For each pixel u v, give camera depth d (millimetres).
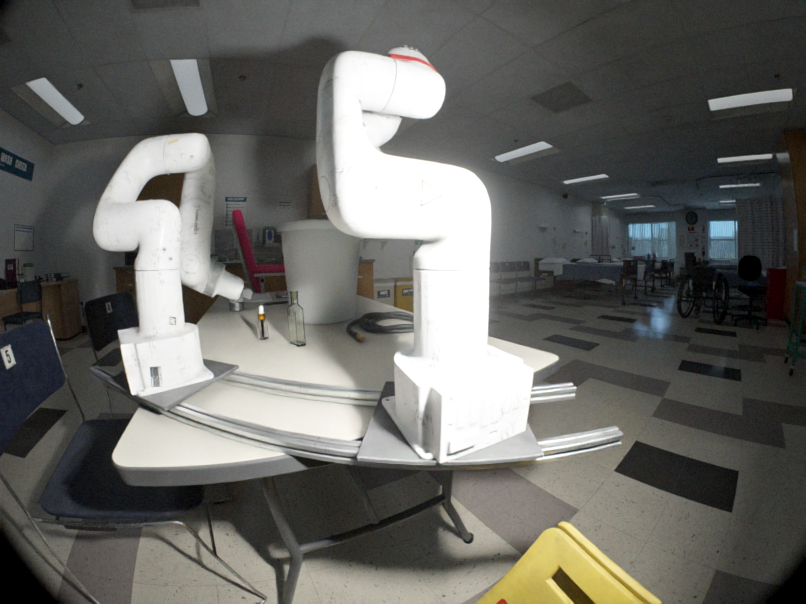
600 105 2486
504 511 777
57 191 1777
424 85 329
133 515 235
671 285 6155
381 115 445
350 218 228
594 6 1156
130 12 756
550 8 1293
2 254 882
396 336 735
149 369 271
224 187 3190
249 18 1304
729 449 633
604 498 716
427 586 481
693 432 883
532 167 5128
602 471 872
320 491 892
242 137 3251
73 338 1824
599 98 2348
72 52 703
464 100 2801
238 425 263
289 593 340
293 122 3144
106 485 264
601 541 522
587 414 1361
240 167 3281
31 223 1398
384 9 1448
